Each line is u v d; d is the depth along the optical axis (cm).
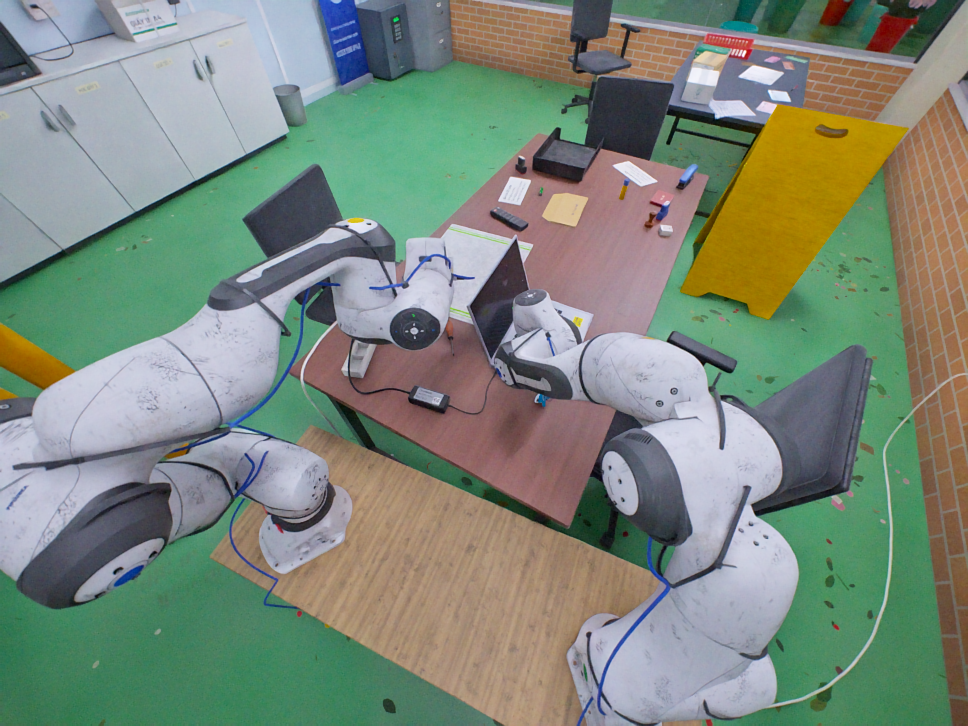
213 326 38.8
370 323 54.5
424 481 100.6
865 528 157.7
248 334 40.0
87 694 124.9
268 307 41.5
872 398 194.7
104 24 253.1
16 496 31.4
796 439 86.7
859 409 81.6
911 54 515.2
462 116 386.0
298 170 320.7
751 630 36.0
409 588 86.3
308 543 87.6
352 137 356.7
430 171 322.0
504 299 111.6
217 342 38.3
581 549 91.4
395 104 401.5
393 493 98.7
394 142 351.8
